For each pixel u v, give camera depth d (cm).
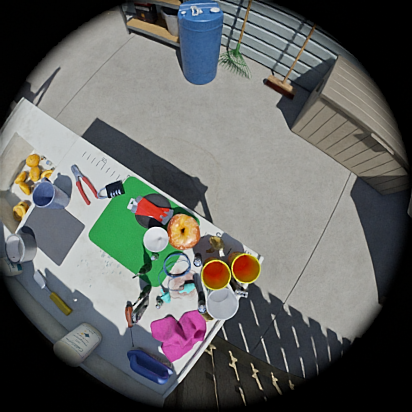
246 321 142.7
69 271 61.2
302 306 144.3
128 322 56.7
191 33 122.7
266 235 154.0
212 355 127.8
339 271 148.8
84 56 185.5
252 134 168.6
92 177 66.8
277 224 155.4
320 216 156.5
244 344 139.6
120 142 167.2
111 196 63.2
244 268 60.3
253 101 174.4
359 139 127.5
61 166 67.5
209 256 62.4
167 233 56.8
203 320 57.8
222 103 173.8
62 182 66.5
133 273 61.4
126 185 65.9
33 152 85.3
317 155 165.7
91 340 51.8
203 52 138.3
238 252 57.4
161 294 60.3
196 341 57.6
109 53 185.3
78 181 65.2
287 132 169.2
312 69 154.3
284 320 142.6
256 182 161.3
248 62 182.5
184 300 60.0
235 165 163.7
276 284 147.5
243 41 168.4
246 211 157.2
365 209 157.6
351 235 153.8
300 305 144.5
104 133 168.7
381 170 135.7
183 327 56.7
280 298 145.6
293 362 136.2
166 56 183.6
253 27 148.9
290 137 168.4
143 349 57.2
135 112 172.2
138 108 172.9
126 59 183.4
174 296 60.2
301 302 144.9
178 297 60.1
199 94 175.4
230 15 149.4
